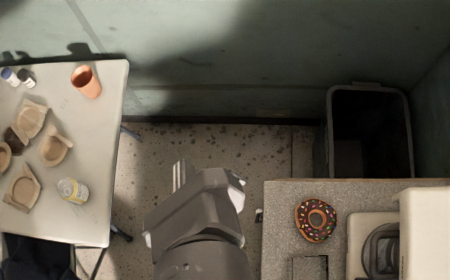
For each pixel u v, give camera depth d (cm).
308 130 187.4
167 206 37.2
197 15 104.1
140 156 188.4
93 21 106.5
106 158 111.2
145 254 173.6
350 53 118.9
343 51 118.1
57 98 118.6
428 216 49.2
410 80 132.8
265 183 89.2
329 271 81.9
